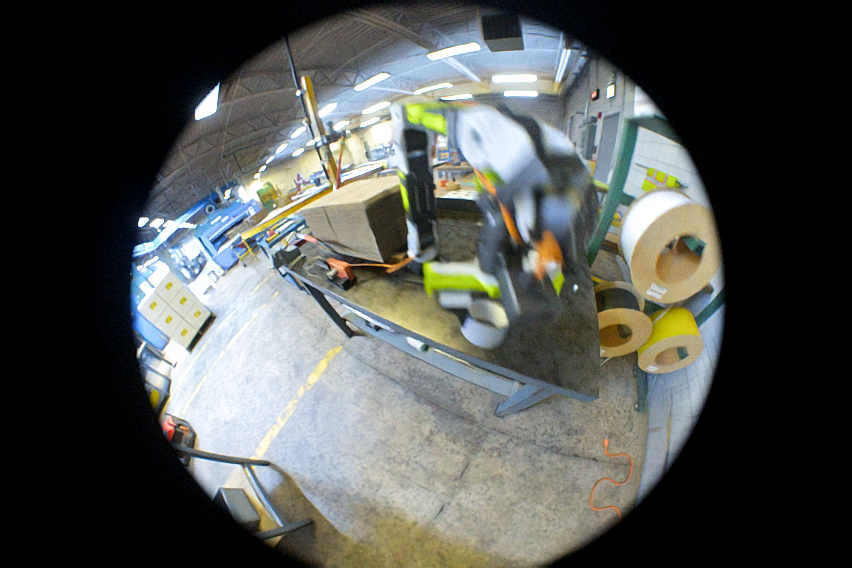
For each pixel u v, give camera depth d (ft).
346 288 1.948
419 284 1.824
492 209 0.517
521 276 0.432
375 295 1.818
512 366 1.128
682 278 0.873
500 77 10.935
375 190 1.712
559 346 1.144
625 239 1.431
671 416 1.178
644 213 1.036
